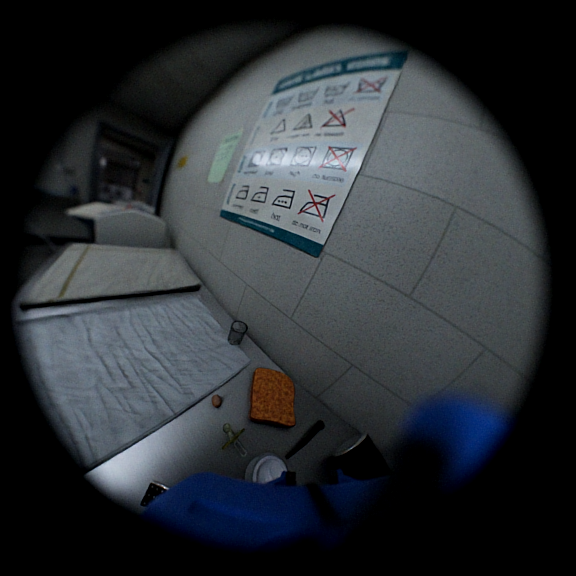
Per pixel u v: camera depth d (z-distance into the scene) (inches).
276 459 5.02
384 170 7.45
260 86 12.92
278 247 13.67
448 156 4.61
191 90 23.44
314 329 12.14
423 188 6.19
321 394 12.09
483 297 4.63
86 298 7.54
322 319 11.63
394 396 8.12
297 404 10.38
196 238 25.48
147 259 19.83
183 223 30.90
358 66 5.45
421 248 6.94
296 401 10.64
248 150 14.99
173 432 4.97
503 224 3.37
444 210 5.66
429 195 6.06
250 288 16.54
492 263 4.15
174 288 16.71
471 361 4.93
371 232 8.79
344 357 10.65
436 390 6.23
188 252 28.70
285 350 14.27
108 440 2.65
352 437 7.57
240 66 15.79
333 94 7.72
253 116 14.29
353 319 10.11
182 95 25.31
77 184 29.21
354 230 9.48
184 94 24.94
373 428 8.92
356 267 9.71
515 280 3.19
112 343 6.83
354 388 10.14
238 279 17.78
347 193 9.19
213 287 22.06
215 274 21.32
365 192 8.57
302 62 8.35
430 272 6.74
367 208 8.70
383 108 5.94
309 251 11.61
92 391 3.77
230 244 18.32
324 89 8.01
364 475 4.17
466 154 3.82
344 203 9.62
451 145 4.24
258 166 14.13
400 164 6.70
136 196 101.67
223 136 19.10
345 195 9.31
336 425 9.24
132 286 12.89
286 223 12.66
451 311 5.98
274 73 11.04
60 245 32.34
